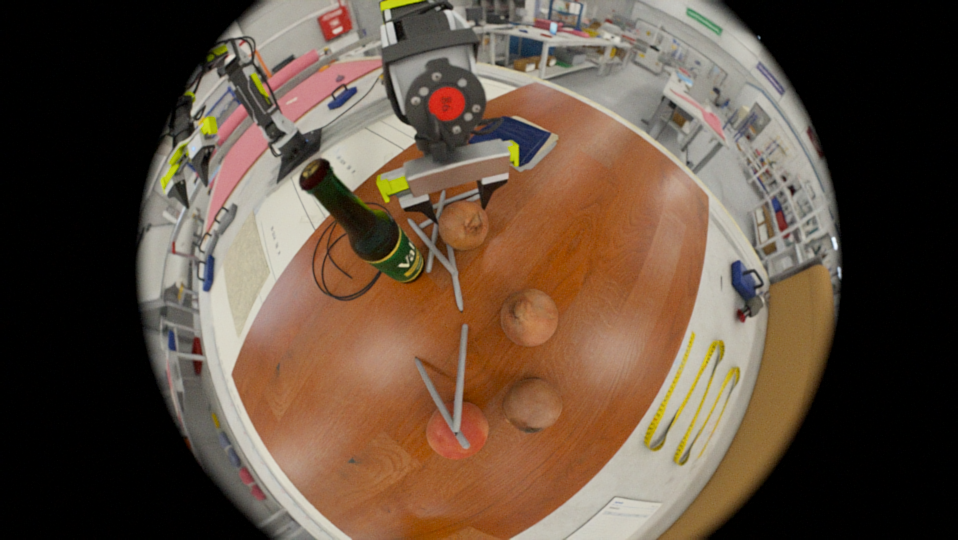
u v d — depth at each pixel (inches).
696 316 11.13
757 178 63.46
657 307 11.53
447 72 3.95
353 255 12.87
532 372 10.50
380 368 10.44
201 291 11.08
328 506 5.20
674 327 10.95
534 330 8.81
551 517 6.43
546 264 12.62
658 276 12.29
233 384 7.95
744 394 7.41
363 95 22.41
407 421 9.37
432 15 3.42
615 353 10.66
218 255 13.21
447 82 4.18
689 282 12.07
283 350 10.23
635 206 14.33
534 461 8.48
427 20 3.48
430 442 7.07
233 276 12.00
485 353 10.90
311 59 37.62
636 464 7.55
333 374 10.06
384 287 12.13
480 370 10.57
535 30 54.22
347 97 21.81
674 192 15.25
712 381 8.99
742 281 10.50
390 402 9.74
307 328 10.99
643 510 5.05
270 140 11.78
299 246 13.24
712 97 153.00
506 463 8.48
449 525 6.19
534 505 7.03
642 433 8.51
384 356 10.70
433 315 11.60
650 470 7.05
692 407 8.54
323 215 14.19
